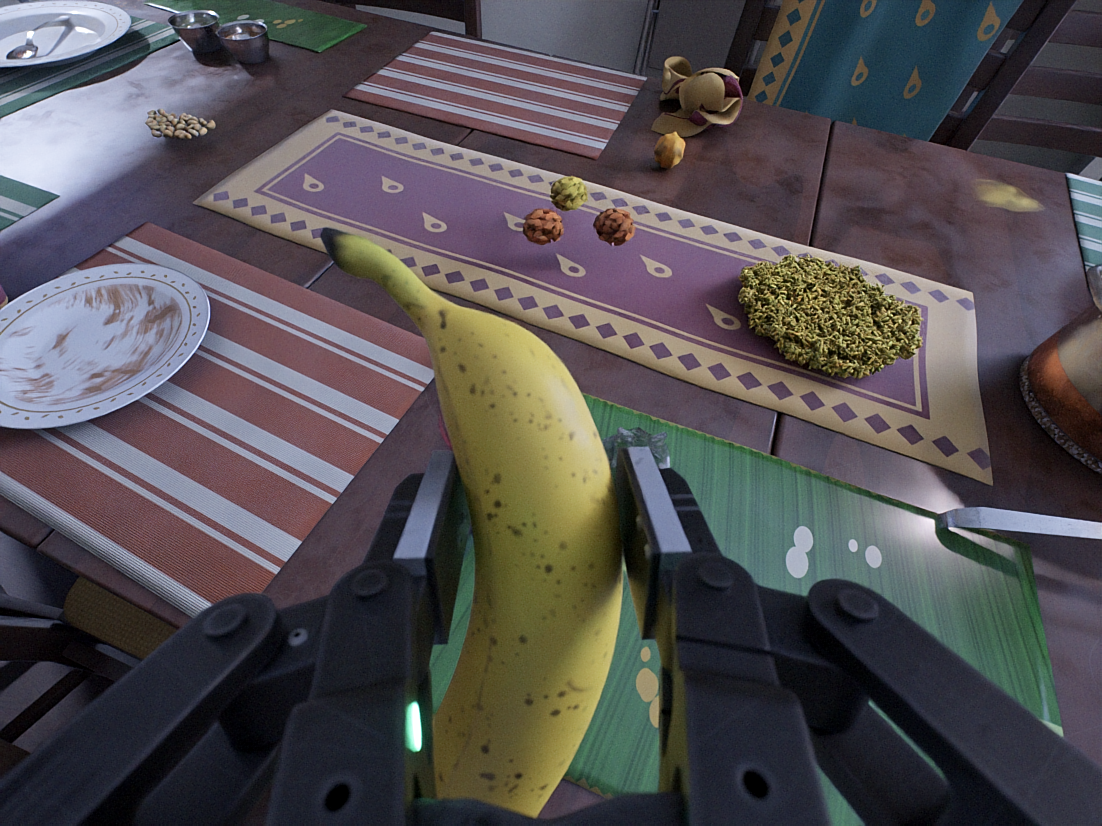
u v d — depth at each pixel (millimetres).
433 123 708
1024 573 370
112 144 640
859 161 703
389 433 415
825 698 68
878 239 601
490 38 2228
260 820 376
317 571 348
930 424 444
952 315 528
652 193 634
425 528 85
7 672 947
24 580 1042
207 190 594
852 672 62
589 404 439
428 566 80
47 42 783
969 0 703
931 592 359
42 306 454
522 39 2178
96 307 470
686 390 455
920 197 658
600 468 98
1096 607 360
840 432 435
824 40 800
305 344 463
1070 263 591
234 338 463
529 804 103
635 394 450
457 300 508
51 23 786
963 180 687
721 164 682
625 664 323
